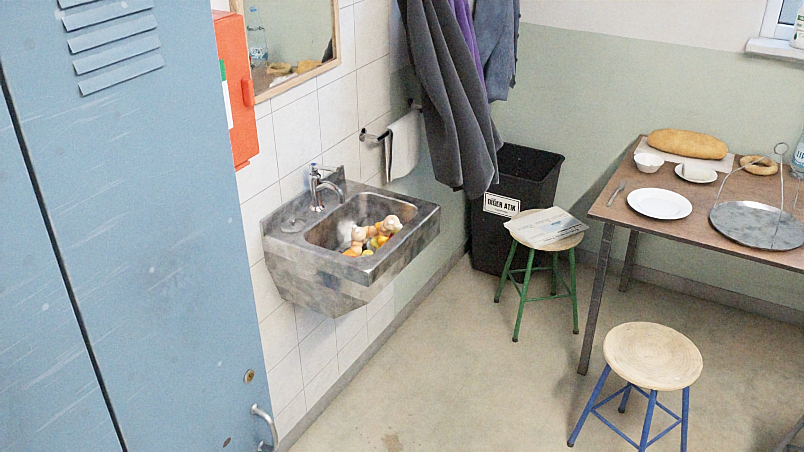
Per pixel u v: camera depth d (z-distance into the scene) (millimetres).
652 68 2632
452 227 3070
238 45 1362
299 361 2183
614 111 2795
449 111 2051
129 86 777
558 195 3121
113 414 894
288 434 2244
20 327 730
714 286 2917
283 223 1877
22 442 769
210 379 1054
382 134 2144
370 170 2265
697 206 2212
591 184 3006
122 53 752
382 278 1757
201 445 1077
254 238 1809
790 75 2382
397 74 2264
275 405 2123
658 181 2369
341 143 2064
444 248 3051
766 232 2061
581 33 2716
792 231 2064
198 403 1043
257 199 1777
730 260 2825
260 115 1699
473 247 3124
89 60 719
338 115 2009
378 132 2245
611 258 3122
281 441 2216
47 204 722
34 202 707
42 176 708
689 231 2076
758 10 2341
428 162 2662
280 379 2110
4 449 749
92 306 812
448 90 2079
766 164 2457
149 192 846
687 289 2990
